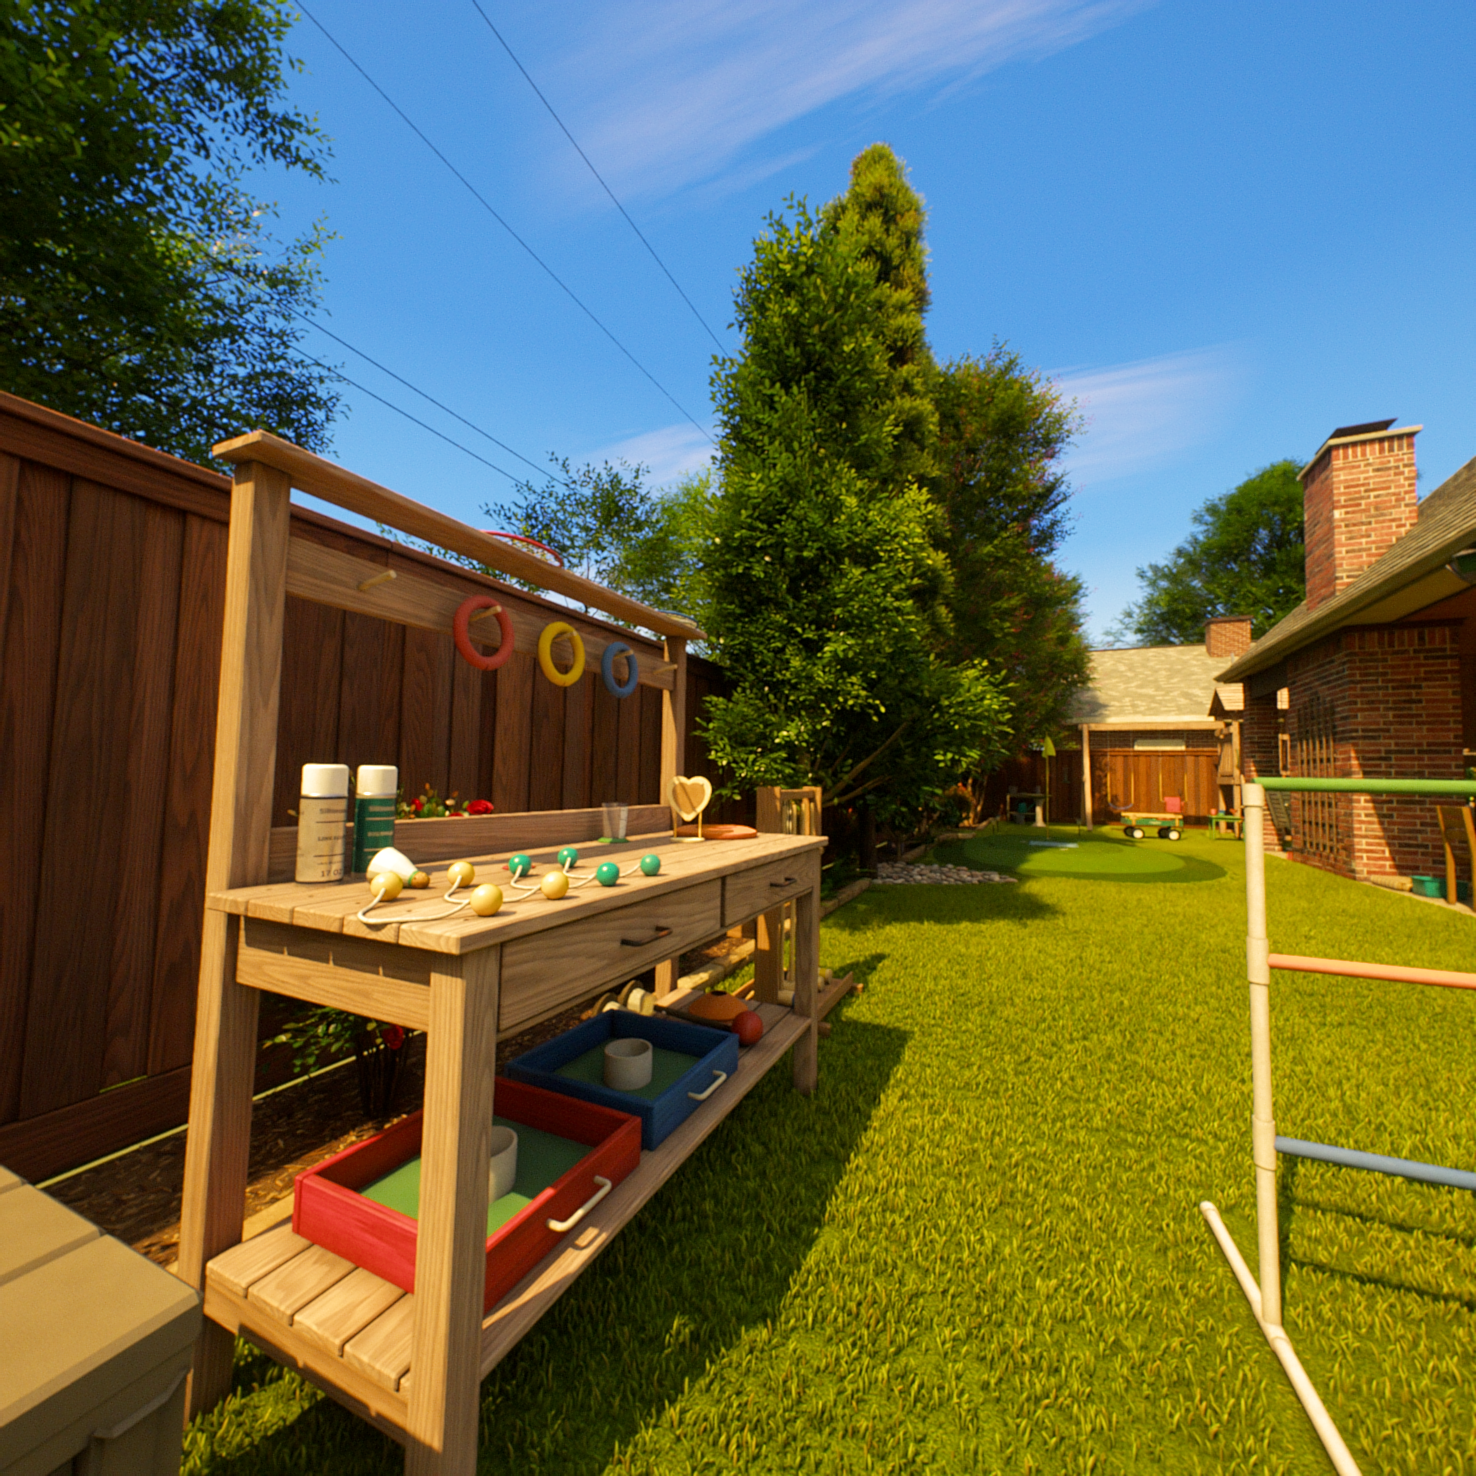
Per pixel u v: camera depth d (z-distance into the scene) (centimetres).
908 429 601.1
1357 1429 101.0
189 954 181.2
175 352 563.8
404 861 104.7
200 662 183.8
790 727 384.3
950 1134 179.9
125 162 497.5
